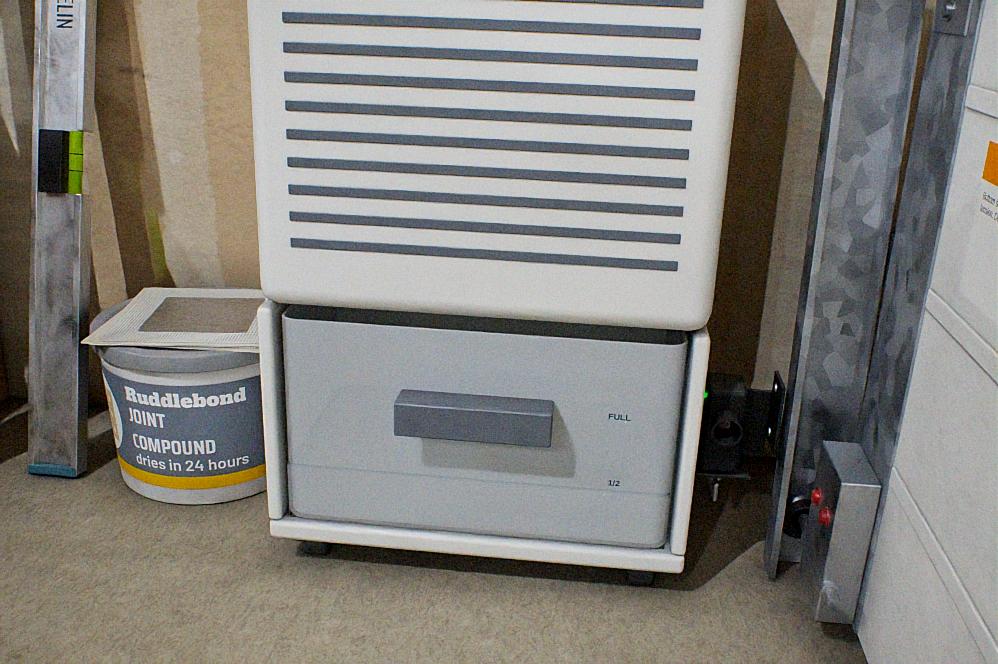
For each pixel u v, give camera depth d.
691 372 0.720
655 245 0.687
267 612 0.760
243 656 0.710
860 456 0.726
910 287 0.659
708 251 0.687
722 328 1.000
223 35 0.951
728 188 0.951
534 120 0.665
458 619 0.761
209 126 0.984
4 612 0.745
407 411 0.725
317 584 0.798
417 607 0.774
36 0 0.899
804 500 0.806
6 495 0.910
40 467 0.943
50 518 0.876
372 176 0.692
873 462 0.711
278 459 0.782
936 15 0.636
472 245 0.701
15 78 0.988
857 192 0.733
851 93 0.709
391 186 0.693
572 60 0.649
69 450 0.948
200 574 0.804
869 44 0.696
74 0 0.904
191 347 0.857
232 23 0.946
